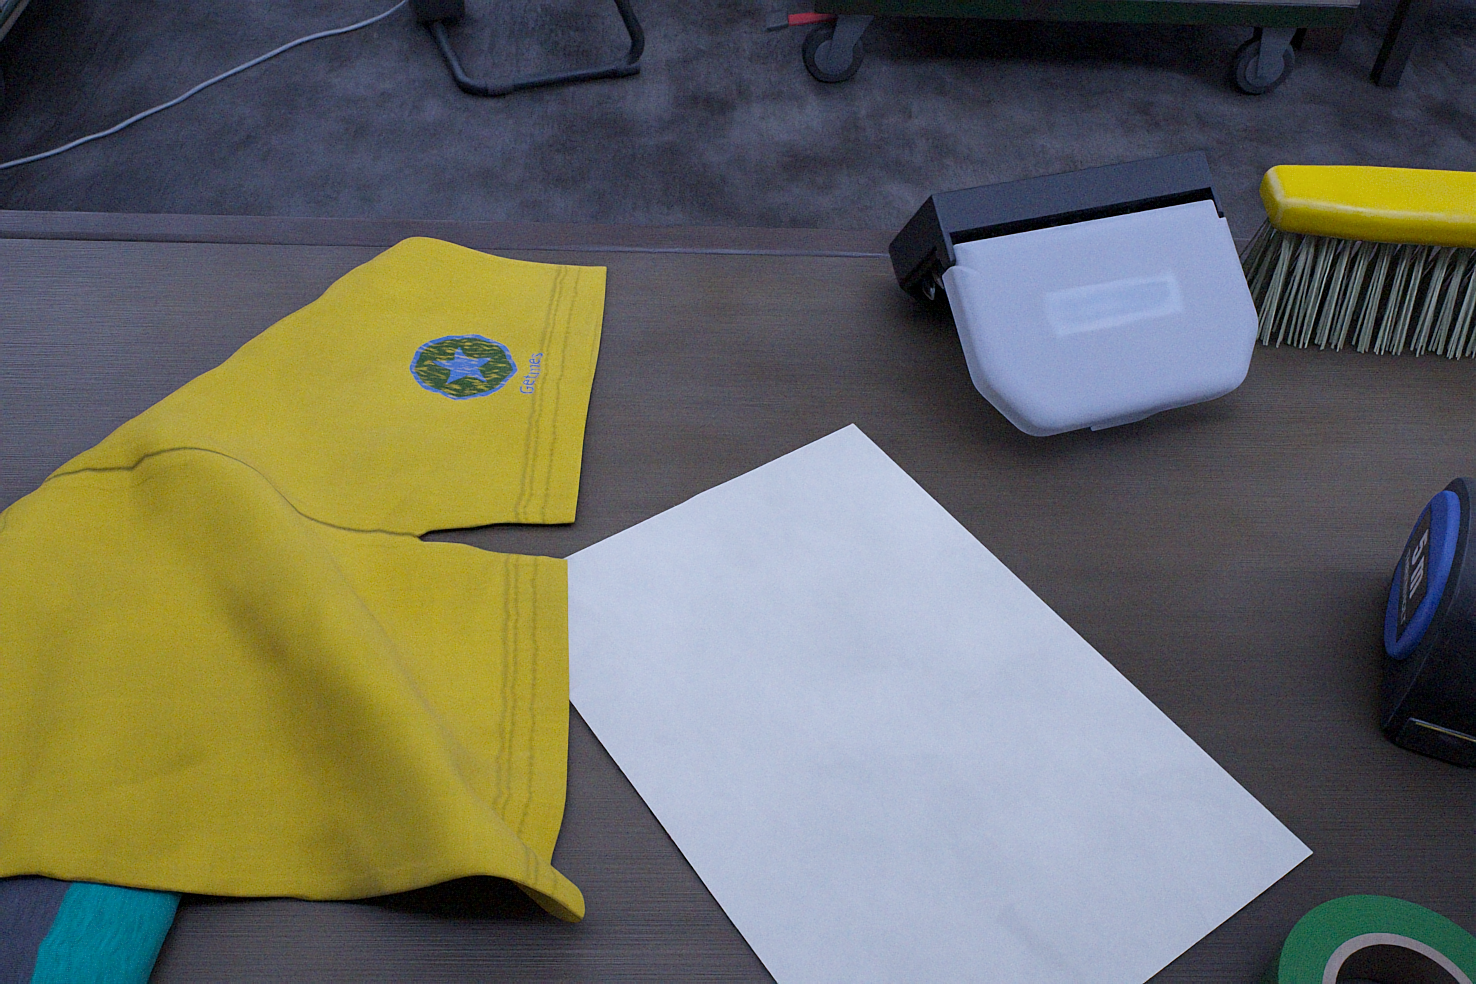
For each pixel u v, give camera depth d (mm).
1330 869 389
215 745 384
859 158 2101
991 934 370
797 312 554
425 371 513
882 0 2117
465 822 350
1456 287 538
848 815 393
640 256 575
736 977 360
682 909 373
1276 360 545
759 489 482
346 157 2044
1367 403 530
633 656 429
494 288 550
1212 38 2416
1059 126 2191
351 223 583
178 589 416
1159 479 496
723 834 387
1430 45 2433
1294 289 540
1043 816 396
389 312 526
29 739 375
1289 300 544
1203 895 381
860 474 489
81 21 2290
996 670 431
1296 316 546
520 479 478
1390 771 413
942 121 2186
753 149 2106
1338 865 390
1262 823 397
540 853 377
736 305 555
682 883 378
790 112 2186
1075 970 364
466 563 448
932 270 521
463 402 503
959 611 447
